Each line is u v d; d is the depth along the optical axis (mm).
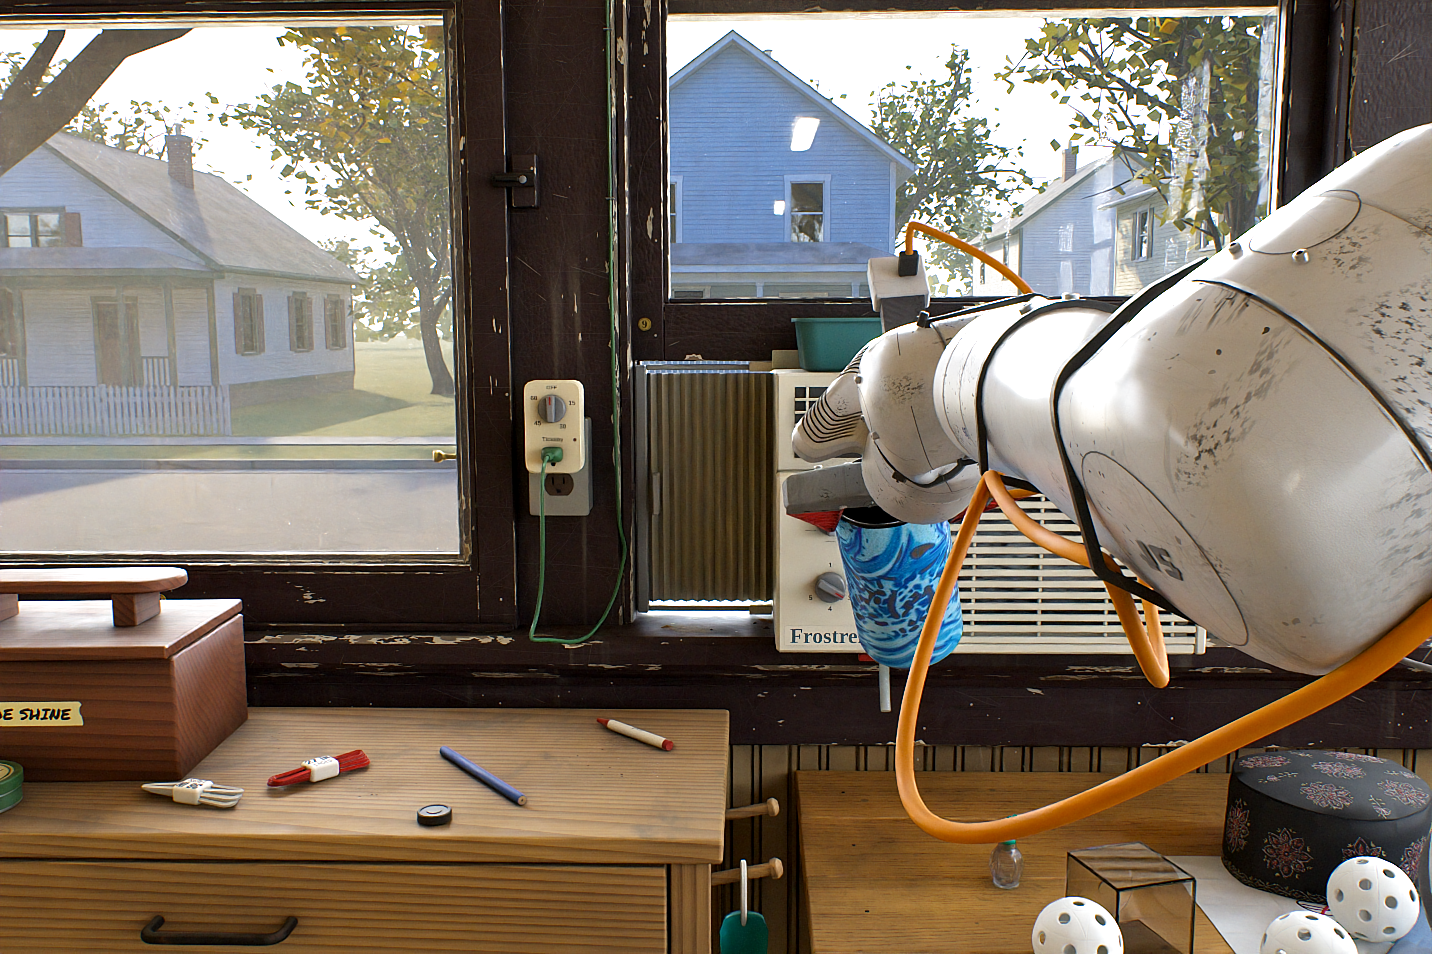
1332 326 233
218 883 1071
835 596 1309
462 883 1064
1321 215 252
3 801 1114
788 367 1462
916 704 372
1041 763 1485
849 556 943
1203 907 1133
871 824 1326
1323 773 1192
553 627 1470
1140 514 262
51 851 1072
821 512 838
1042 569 1321
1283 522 227
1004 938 1079
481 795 1152
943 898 1155
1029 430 340
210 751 1268
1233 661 1401
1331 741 1451
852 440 733
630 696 1471
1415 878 1141
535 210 1420
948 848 1265
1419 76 1371
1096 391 265
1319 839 1129
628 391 1448
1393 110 1376
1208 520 238
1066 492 325
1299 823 1140
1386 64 1370
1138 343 257
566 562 1471
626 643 1421
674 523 1515
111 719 1183
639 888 1060
